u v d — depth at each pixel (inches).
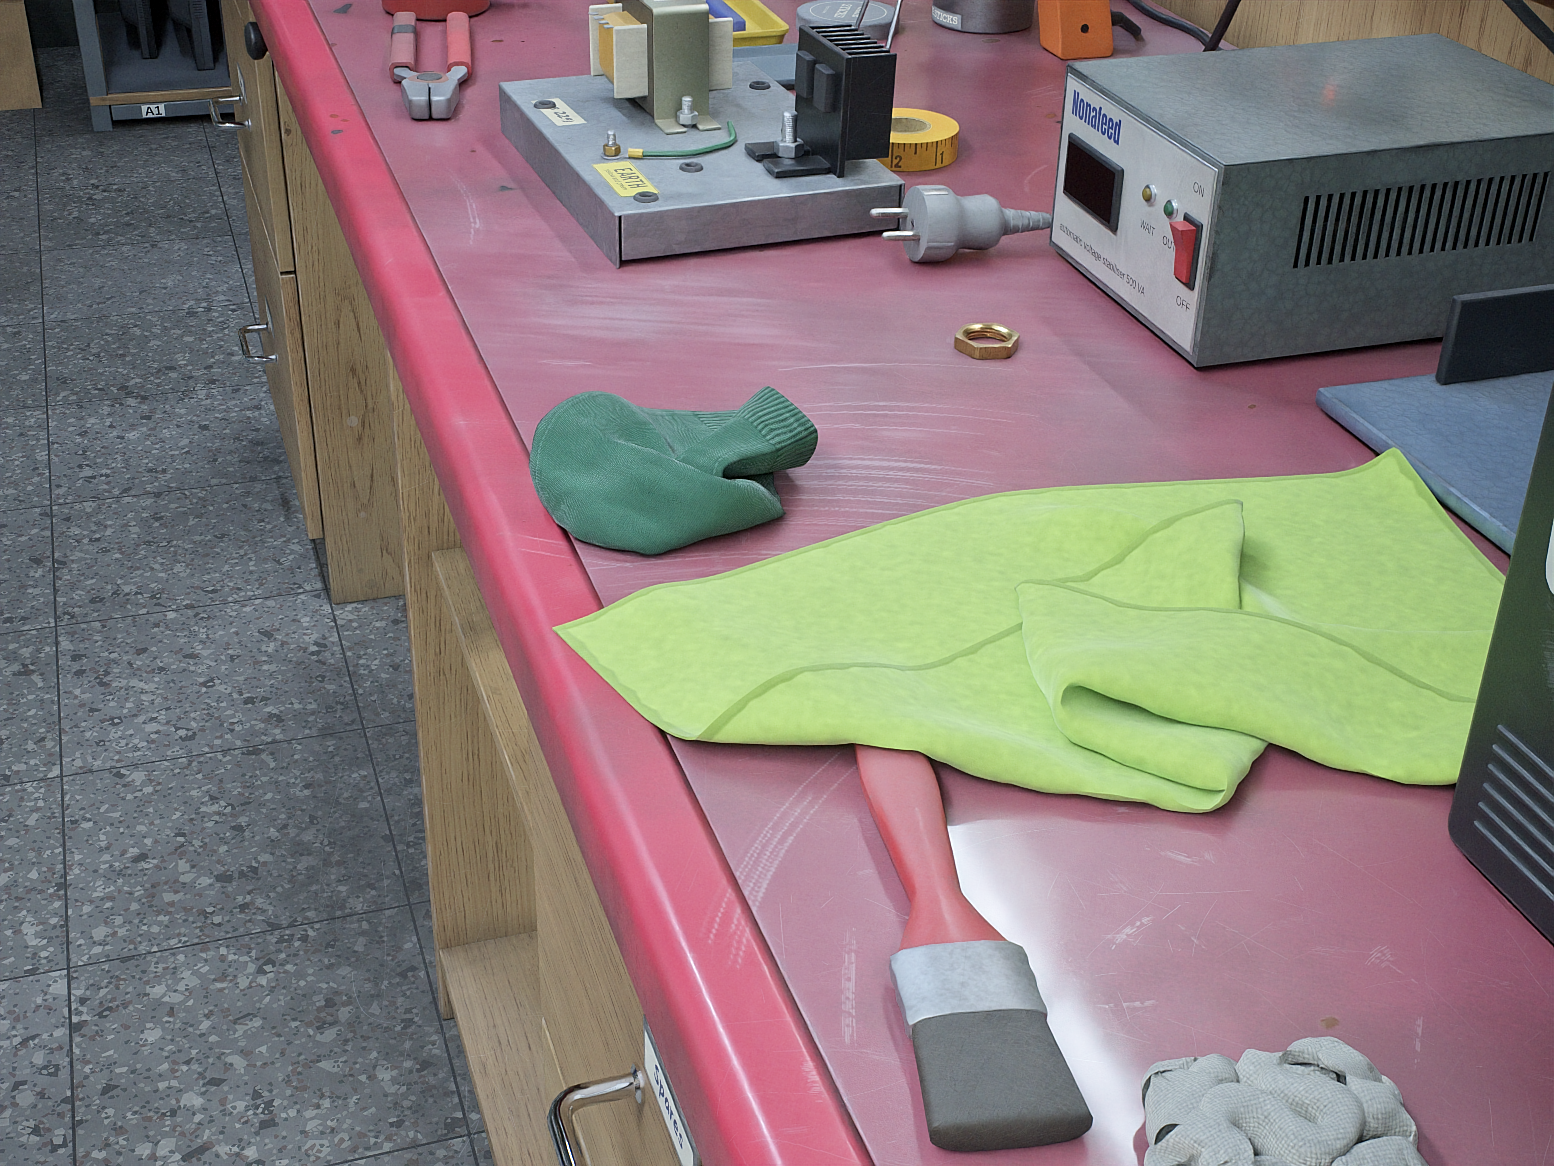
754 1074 19.69
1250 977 21.07
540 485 29.13
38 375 112.10
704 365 34.16
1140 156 34.78
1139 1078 19.76
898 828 22.46
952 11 52.53
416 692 61.58
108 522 97.83
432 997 69.34
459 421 32.11
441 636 60.84
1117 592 27.42
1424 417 31.86
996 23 52.37
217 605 91.38
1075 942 21.48
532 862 66.19
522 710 52.18
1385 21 45.96
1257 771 24.27
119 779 79.83
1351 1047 19.40
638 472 28.51
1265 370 34.46
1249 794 23.86
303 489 88.84
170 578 93.36
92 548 95.61
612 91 43.80
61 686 85.44
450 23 50.63
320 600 91.95
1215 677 24.52
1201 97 35.30
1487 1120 19.40
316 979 70.02
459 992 64.98
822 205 38.75
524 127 42.66
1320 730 24.19
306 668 87.03
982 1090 18.97
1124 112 35.13
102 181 139.51
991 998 20.06
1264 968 21.20
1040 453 31.54
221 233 131.55
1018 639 26.57
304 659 87.64
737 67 45.59
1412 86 36.09
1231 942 21.55
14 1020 68.02
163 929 72.13
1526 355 33.15
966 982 20.26
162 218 133.64
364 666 87.26
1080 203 36.95
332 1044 67.29
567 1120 29.64
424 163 42.78
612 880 22.92
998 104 47.29
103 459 103.54
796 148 39.59
